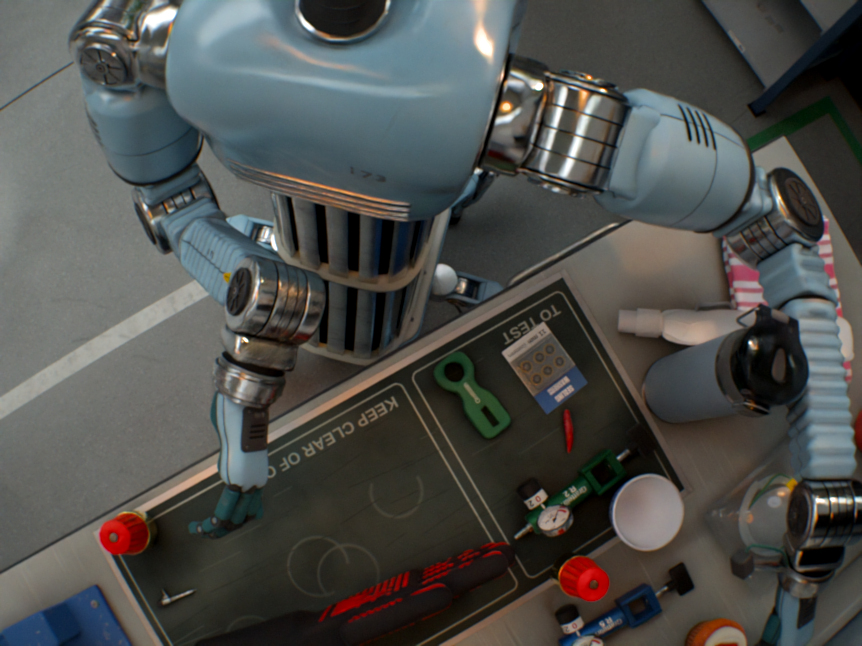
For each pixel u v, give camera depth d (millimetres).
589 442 829
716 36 2005
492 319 844
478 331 840
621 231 881
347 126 564
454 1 546
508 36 572
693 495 830
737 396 625
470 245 1800
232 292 599
